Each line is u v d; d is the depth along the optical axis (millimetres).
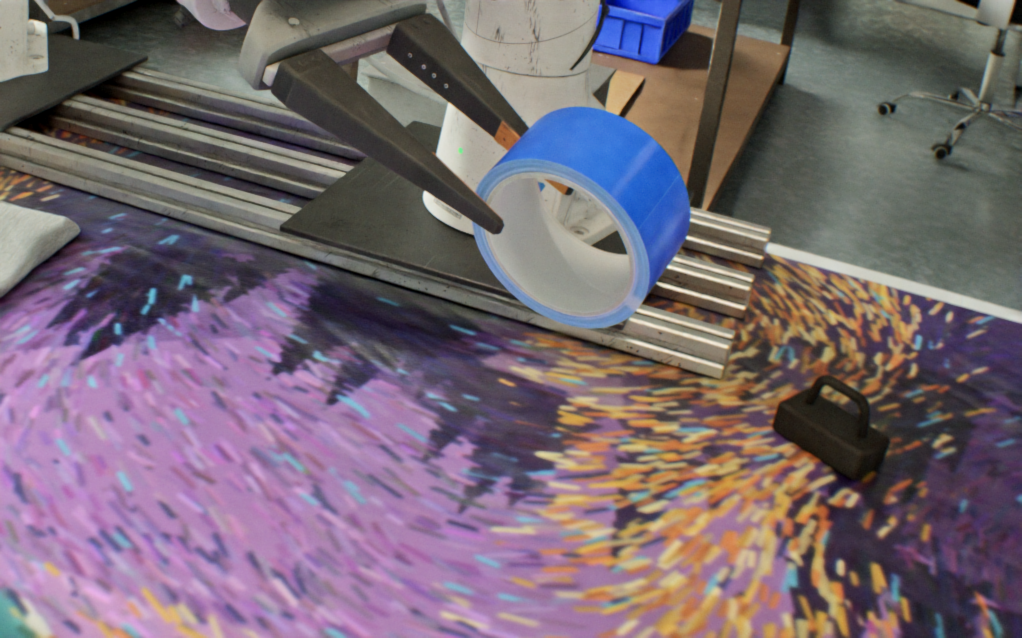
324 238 1041
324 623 691
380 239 1046
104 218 1124
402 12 701
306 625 688
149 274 1038
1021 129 3709
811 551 770
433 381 926
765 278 1116
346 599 710
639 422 895
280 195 1196
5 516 749
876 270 2960
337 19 668
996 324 1066
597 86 2482
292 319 991
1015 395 956
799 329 1035
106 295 1002
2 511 753
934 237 3167
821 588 737
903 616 714
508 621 702
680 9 3925
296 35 647
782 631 701
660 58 3796
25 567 710
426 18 704
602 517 793
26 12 1314
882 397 944
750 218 3178
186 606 694
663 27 3733
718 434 886
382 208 1100
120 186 1154
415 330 990
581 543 768
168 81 1363
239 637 676
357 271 1066
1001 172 3658
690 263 1065
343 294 1034
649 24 3770
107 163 1157
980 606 722
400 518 780
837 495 825
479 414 891
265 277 1049
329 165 1192
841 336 1028
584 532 778
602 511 799
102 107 1287
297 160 1196
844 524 796
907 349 1015
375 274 1059
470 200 606
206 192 1116
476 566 744
